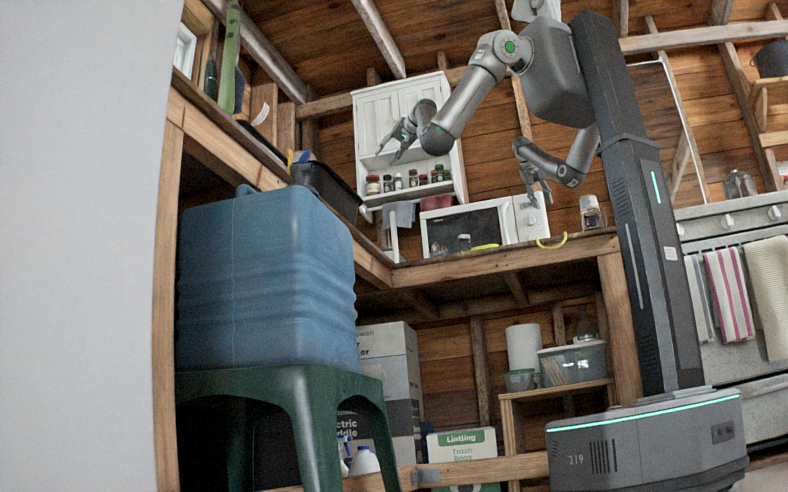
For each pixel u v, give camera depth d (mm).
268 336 998
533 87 1654
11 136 435
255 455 1351
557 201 2936
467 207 2484
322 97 3515
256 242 1058
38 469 407
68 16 520
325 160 3375
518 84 3016
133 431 572
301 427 854
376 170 3083
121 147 624
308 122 3304
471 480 1839
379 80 3377
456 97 1608
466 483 1841
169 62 761
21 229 442
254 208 1081
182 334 1048
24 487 383
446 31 3037
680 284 1328
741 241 1845
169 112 964
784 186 2475
